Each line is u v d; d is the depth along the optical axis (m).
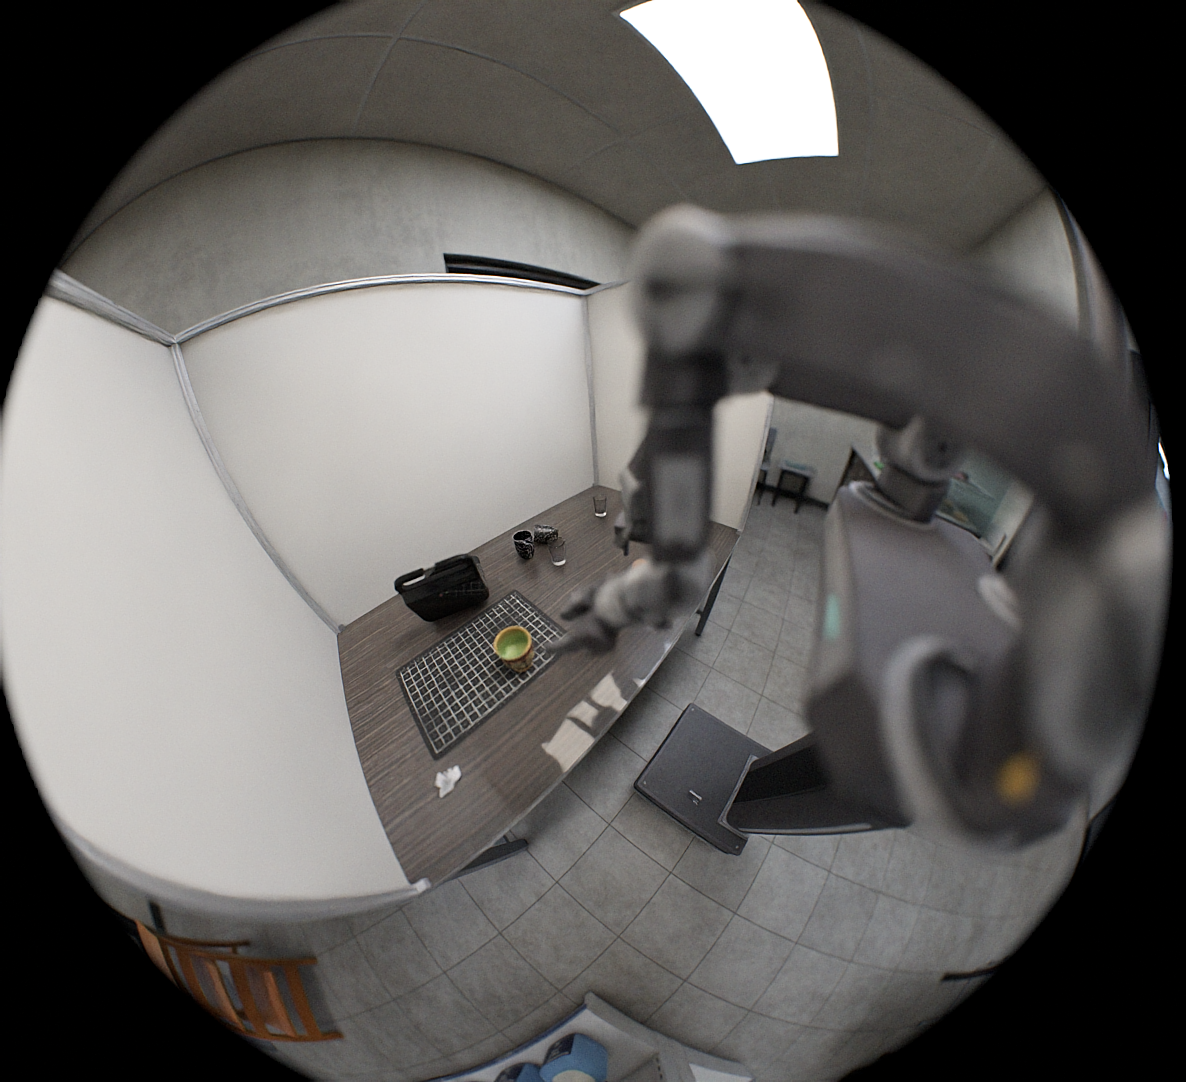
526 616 0.733
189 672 0.123
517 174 0.697
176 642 0.119
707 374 0.148
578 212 1.052
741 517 0.946
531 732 0.470
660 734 1.004
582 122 0.383
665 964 0.267
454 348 0.677
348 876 0.143
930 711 0.063
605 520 1.141
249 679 0.233
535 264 1.095
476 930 0.381
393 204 0.489
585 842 0.675
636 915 0.436
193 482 0.225
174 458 0.171
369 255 0.569
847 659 0.118
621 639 0.646
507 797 0.364
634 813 0.749
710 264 0.084
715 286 0.090
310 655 0.468
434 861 0.256
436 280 0.525
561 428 1.145
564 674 0.579
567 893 0.519
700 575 0.229
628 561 0.899
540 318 0.831
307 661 0.440
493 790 0.374
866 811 0.160
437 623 0.729
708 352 0.135
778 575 1.713
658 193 0.919
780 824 0.322
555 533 1.000
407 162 0.382
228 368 0.258
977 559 0.128
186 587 0.167
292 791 0.180
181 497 0.187
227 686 0.180
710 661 1.267
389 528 0.757
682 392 0.155
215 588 0.235
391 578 0.815
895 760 0.058
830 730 0.113
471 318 0.665
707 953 0.271
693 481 0.194
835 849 0.421
